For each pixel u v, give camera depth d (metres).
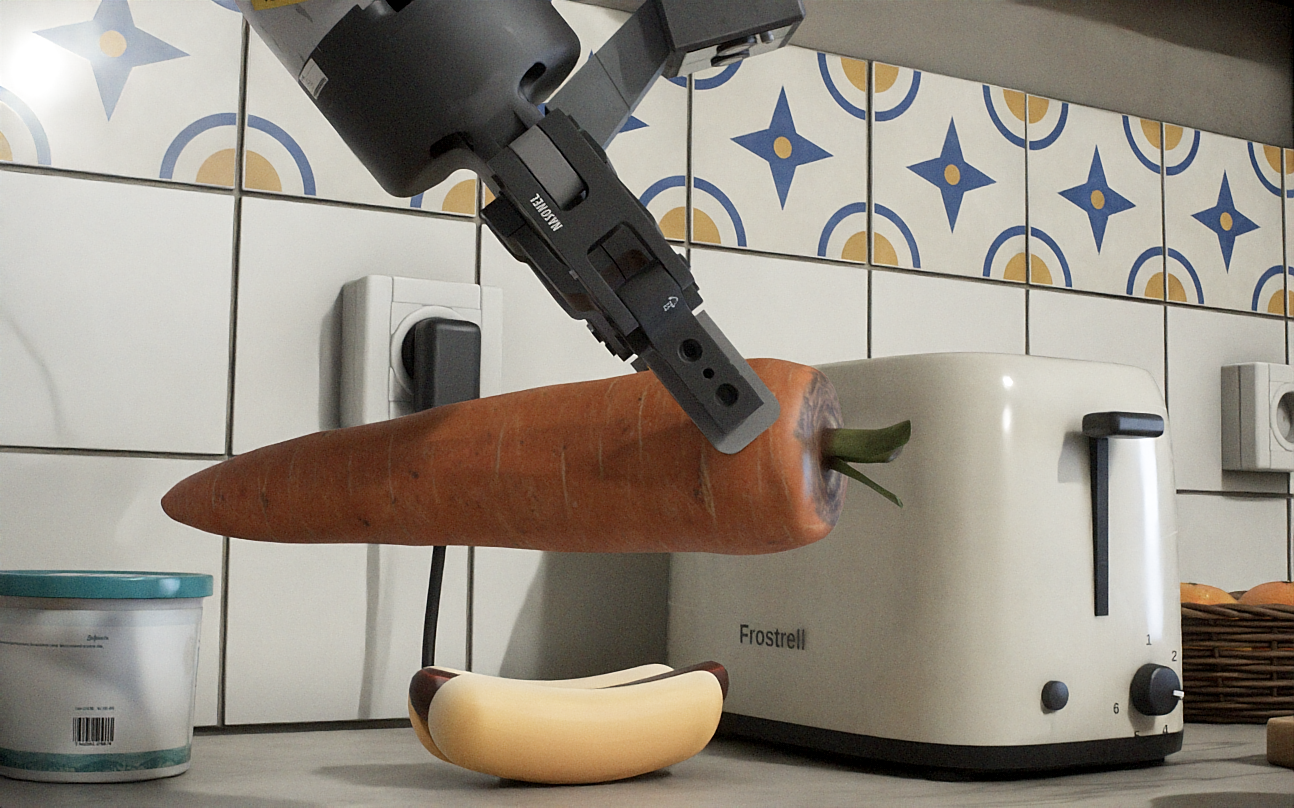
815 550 0.804
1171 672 0.765
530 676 0.961
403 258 0.936
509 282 0.970
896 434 0.492
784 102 1.080
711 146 1.048
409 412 0.895
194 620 0.720
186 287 0.872
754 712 0.837
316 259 0.909
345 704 0.903
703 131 1.046
